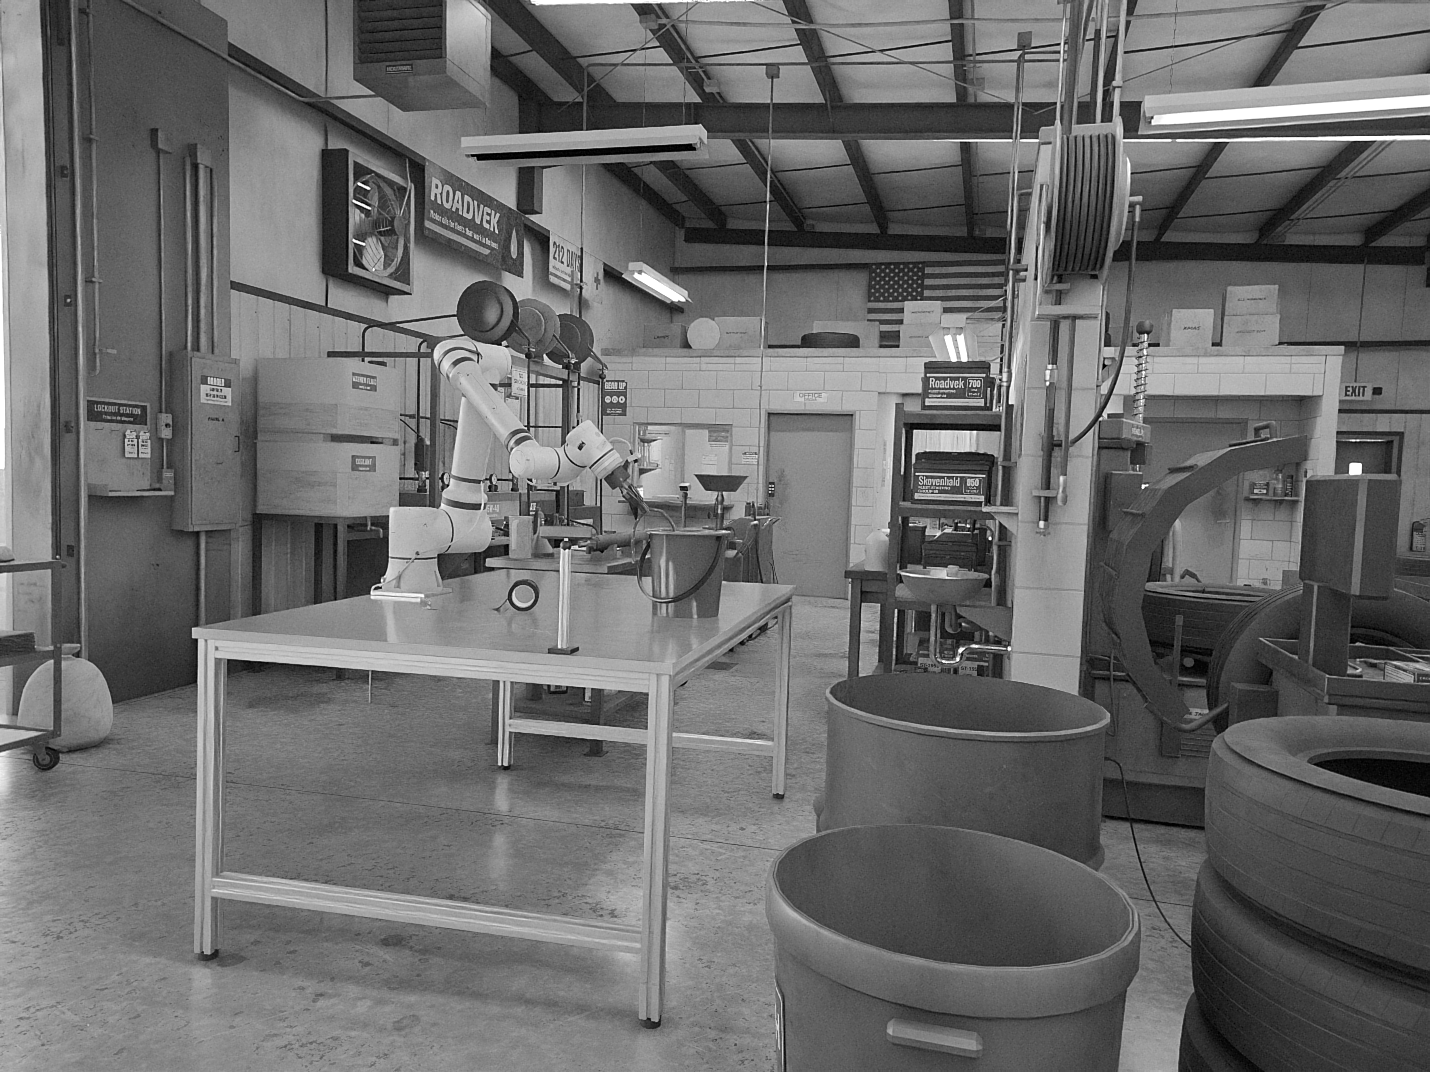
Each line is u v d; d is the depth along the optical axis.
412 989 2.626
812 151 11.376
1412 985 1.347
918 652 4.461
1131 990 2.755
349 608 3.140
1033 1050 1.366
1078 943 1.711
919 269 14.071
